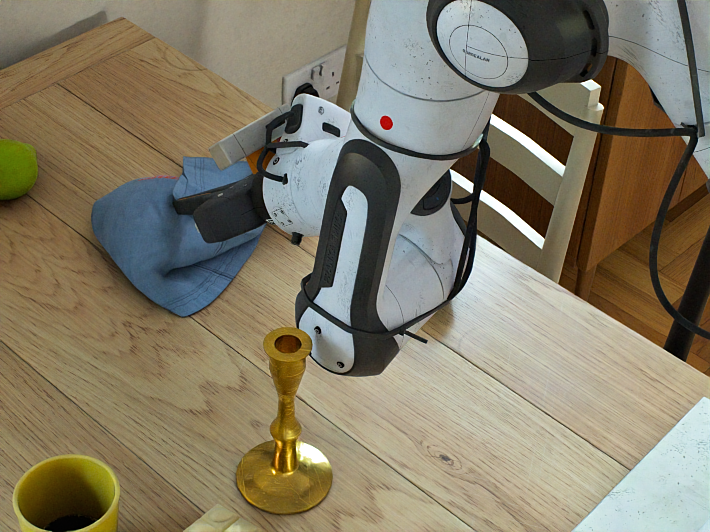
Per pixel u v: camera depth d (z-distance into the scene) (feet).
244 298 4.977
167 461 4.409
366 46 3.628
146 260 4.927
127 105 5.799
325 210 3.868
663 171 8.022
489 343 4.867
